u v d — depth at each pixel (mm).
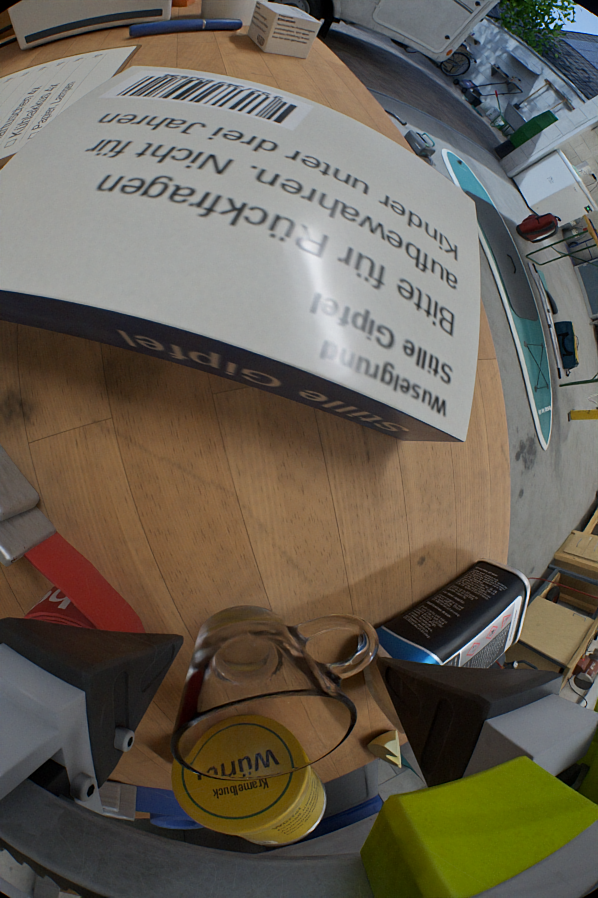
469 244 93
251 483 108
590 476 2342
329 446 118
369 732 151
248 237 62
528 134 1094
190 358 84
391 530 133
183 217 56
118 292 53
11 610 73
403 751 174
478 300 94
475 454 152
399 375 81
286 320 68
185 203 55
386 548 133
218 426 103
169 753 99
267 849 290
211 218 58
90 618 67
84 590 74
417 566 142
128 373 90
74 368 82
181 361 90
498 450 161
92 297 51
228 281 62
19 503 63
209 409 101
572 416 1869
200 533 103
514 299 1435
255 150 59
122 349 88
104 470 89
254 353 67
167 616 100
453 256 88
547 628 1306
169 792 95
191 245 58
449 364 88
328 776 146
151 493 96
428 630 113
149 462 95
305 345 70
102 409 88
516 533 1603
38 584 79
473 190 1334
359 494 125
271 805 53
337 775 149
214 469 103
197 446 101
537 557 1820
